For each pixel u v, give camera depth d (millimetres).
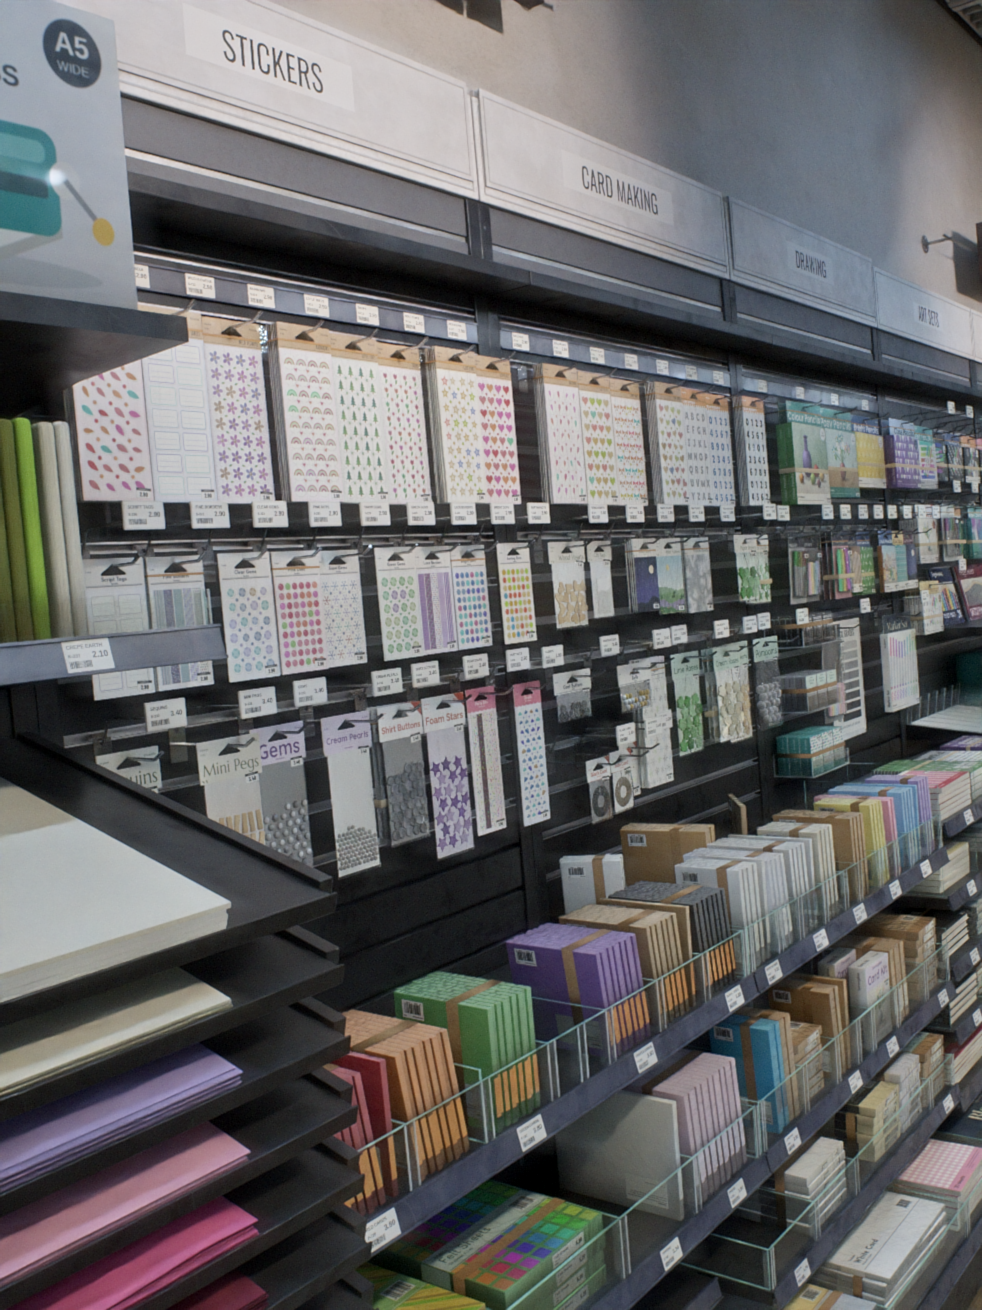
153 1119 896
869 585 3106
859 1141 2289
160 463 1446
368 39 1953
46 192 1056
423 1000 1441
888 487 3240
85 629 1074
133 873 982
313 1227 1078
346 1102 1065
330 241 1659
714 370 2671
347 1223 1082
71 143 1076
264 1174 1048
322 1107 1053
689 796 2531
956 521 3668
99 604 1380
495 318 2068
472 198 2026
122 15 1484
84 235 1084
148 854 1085
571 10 2419
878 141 3733
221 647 1153
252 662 1538
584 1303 1521
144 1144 888
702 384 2637
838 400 3208
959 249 4321
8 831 1033
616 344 2371
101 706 1452
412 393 1818
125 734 1493
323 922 1720
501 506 1851
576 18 2432
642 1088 1759
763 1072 1941
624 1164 1752
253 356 1579
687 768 2528
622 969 1607
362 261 1771
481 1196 1632
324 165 1771
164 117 1549
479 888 1991
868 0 3729
